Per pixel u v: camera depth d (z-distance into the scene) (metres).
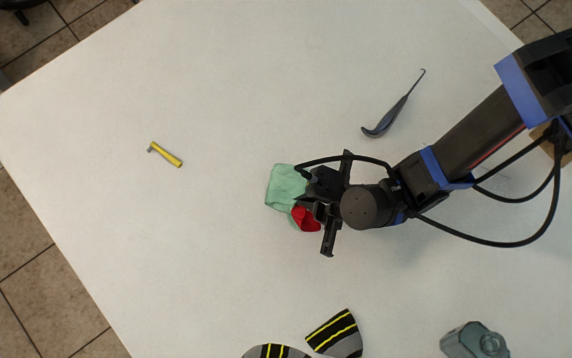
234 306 1.060
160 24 1.236
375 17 1.223
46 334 1.887
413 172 0.911
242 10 1.239
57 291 1.926
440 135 1.142
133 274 1.083
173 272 1.082
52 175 1.145
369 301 1.055
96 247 1.101
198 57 1.210
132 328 1.055
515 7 2.175
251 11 1.237
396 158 1.131
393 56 1.195
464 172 0.876
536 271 1.060
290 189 1.103
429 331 1.036
